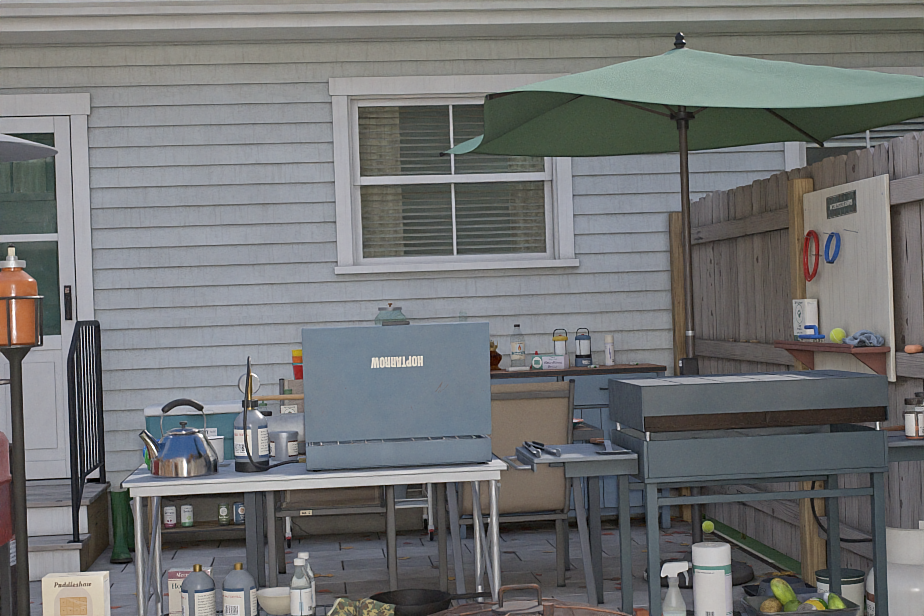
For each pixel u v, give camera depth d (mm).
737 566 6621
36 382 8295
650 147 7552
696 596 4551
